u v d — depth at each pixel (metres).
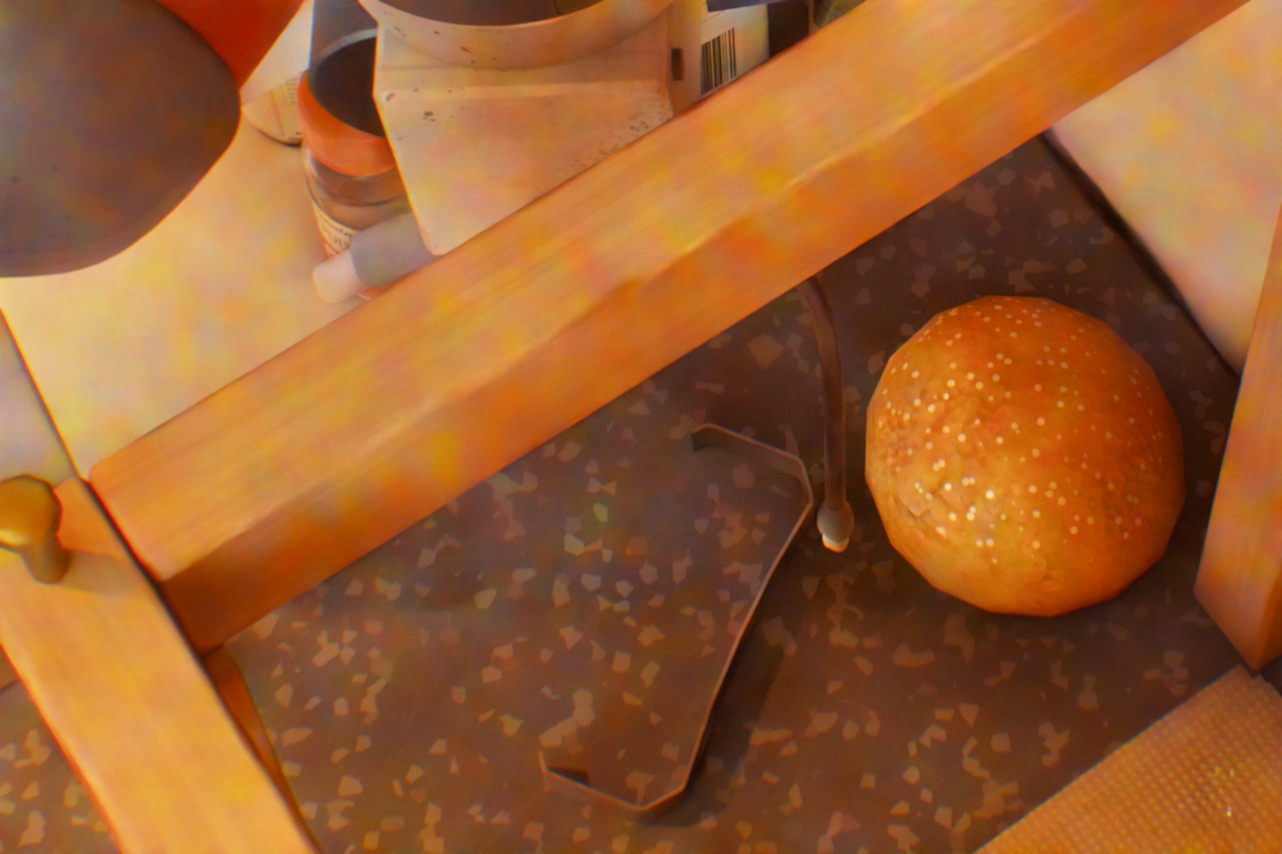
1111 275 1.012
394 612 0.959
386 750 0.939
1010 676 0.952
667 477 0.979
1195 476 0.981
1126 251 1.016
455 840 0.927
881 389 0.954
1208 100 0.926
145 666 0.512
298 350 0.537
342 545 0.549
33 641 0.514
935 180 0.584
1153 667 0.953
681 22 0.669
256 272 1.120
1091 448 0.932
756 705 0.947
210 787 0.503
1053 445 0.931
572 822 0.930
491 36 0.627
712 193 0.552
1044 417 0.934
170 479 0.527
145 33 0.447
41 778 0.935
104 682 0.511
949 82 0.562
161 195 0.461
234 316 1.112
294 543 0.538
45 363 1.103
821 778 0.937
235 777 0.504
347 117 0.680
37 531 0.499
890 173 0.570
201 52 0.455
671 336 0.566
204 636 0.543
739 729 0.943
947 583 0.944
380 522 0.551
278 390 0.534
